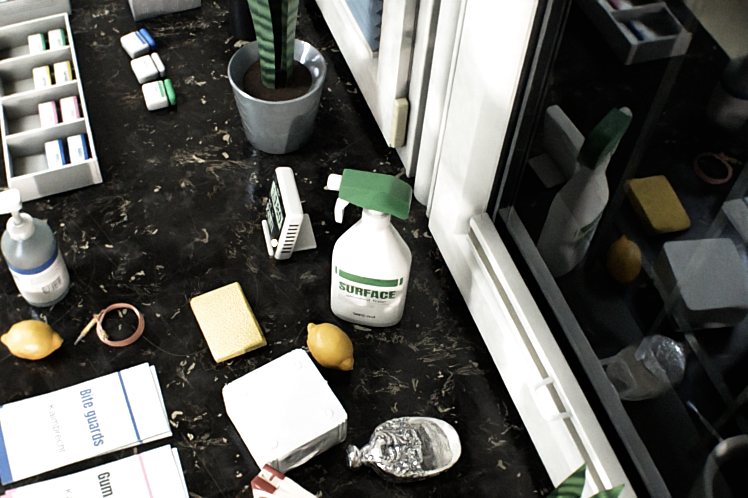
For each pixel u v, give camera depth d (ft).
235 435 3.446
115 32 4.783
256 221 4.066
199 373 3.596
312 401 3.316
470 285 3.638
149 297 3.795
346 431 3.417
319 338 3.553
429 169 3.966
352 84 4.625
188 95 4.519
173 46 4.734
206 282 3.857
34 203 4.059
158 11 4.849
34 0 4.693
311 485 3.343
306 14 4.942
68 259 3.885
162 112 4.439
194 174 4.211
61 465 3.310
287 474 3.364
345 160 4.312
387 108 4.109
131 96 4.496
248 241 3.998
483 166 3.297
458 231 3.652
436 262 3.987
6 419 3.404
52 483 3.264
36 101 4.318
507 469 3.423
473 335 3.774
